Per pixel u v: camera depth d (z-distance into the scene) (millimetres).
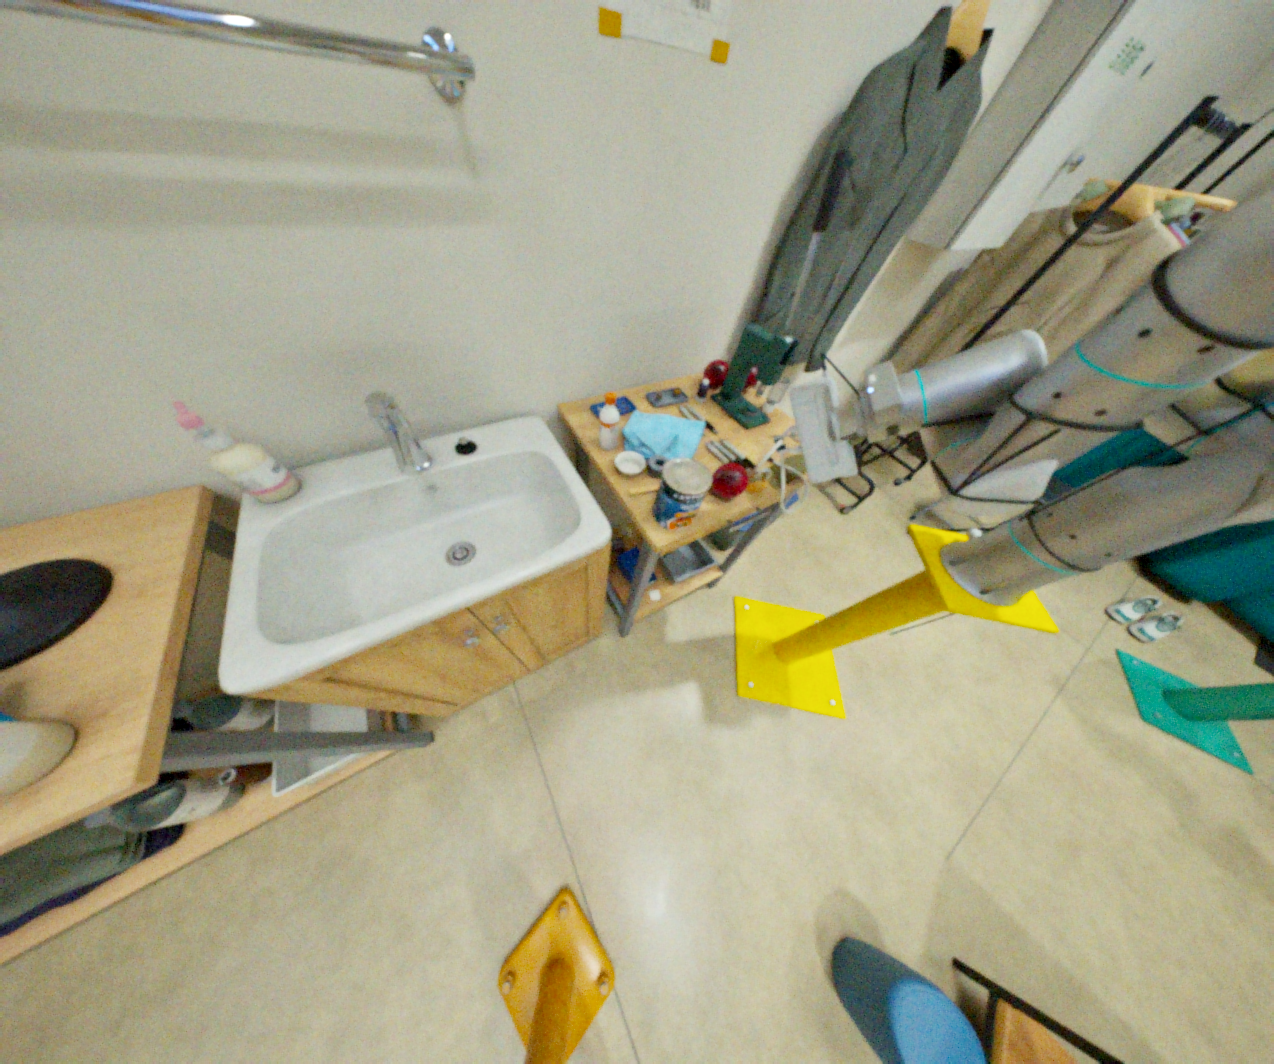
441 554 674
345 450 641
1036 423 365
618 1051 732
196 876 823
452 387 650
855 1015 736
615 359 793
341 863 860
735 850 951
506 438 707
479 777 993
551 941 794
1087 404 327
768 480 643
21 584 407
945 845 1006
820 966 836
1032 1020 728
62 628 390
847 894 920
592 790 1001
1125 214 884
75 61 281
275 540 530
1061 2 649
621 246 606
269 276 425
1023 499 433
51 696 360
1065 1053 705
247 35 275
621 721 1119
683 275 713
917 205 817
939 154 726
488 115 413
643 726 1117
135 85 300
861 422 524
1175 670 1450
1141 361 287
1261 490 360
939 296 1352
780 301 836
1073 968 877
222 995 725
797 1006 794
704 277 742
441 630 557
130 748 341
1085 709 1304
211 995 724
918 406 466
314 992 739
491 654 757
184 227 367
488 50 377
